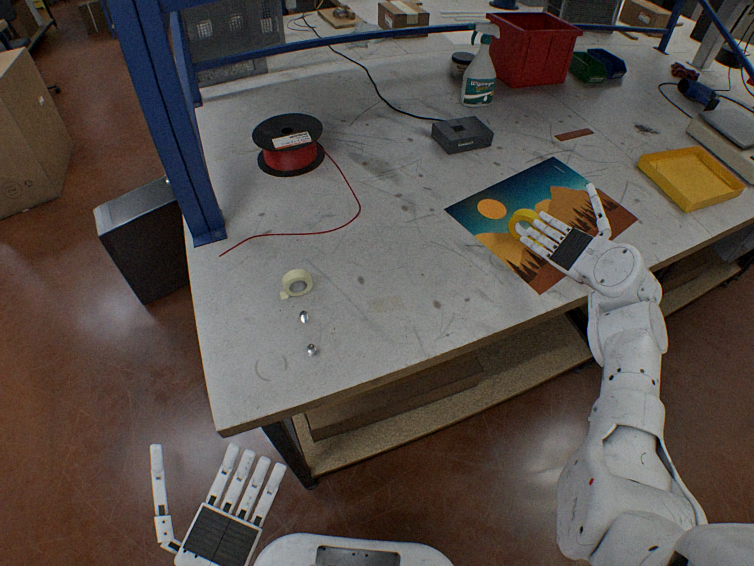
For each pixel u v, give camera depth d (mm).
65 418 1429
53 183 2226
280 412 647
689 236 906
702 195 1011
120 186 2348
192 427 1450
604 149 1128
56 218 2181
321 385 671
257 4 1202
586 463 363
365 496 1317
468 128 1073
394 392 1254
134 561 1126
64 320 1727
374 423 1311
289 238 877
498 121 1194
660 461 374
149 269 1662
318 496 1314
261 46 1322
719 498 1227
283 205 943
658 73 1604
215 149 1093
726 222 949
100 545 1144
